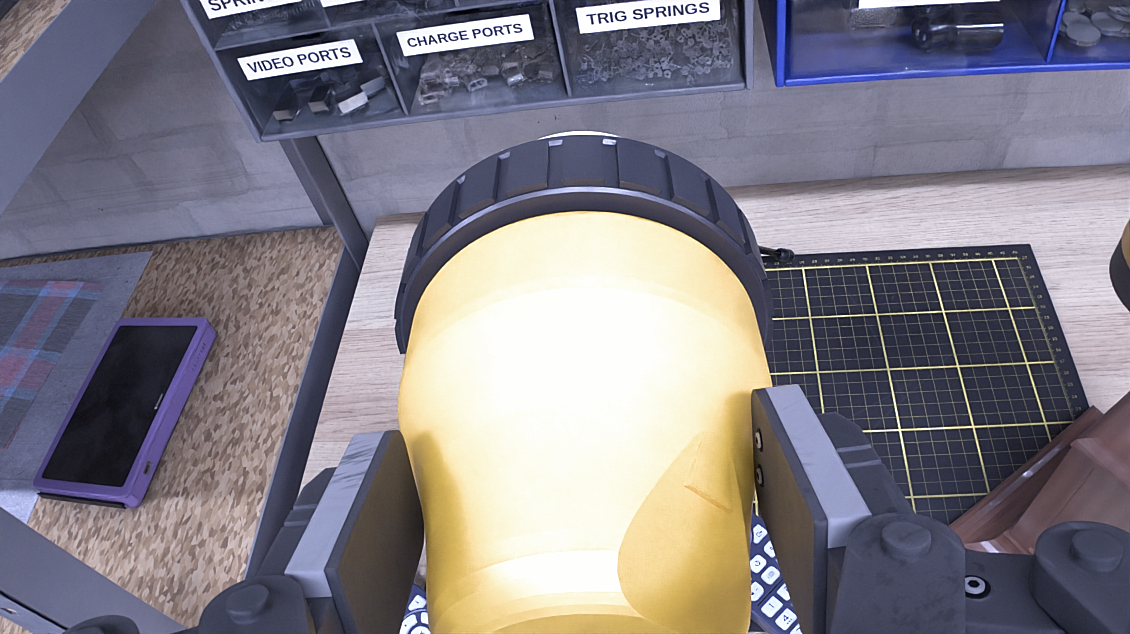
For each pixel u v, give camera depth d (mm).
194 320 675
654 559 104
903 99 613
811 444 102
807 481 95
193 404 646
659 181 140
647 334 120
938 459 503
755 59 595
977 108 612
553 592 99
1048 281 577
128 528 579
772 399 115
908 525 80
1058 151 638
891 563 77
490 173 146
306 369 649
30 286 785
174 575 547
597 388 115
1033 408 512
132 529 577
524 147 147
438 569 111
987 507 463
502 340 121
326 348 687
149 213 772
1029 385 523
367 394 622
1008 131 628
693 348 122
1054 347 537
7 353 726
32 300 770
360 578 98
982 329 558
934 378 540
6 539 333
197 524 571
